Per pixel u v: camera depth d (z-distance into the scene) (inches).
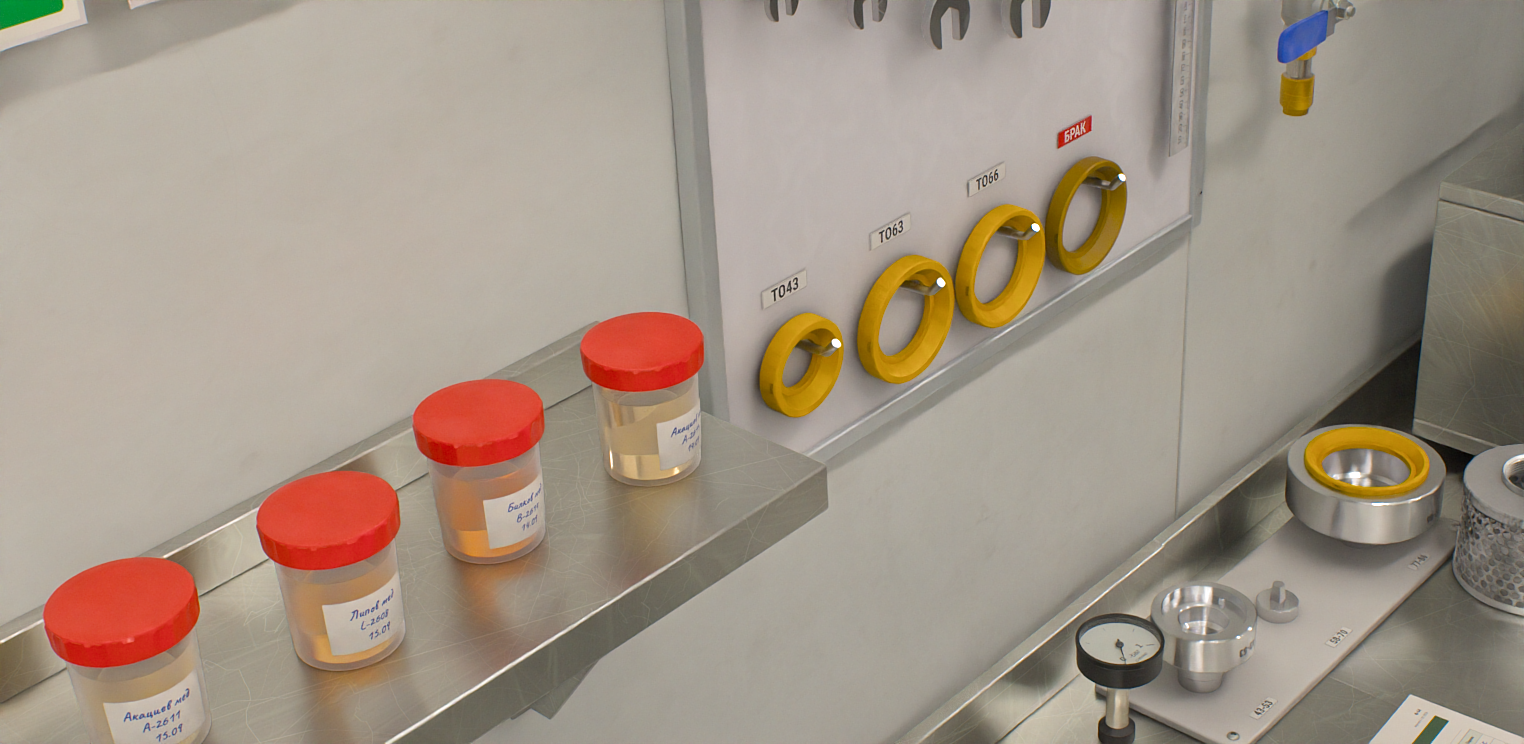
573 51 42.42
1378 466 69.70
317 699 35.78
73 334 35.60
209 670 36.66
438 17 39.53
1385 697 62.68
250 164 37.30
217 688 36.19
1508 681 63.06
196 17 35.58
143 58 35.04
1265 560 68.75
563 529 40.09
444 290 41.70
